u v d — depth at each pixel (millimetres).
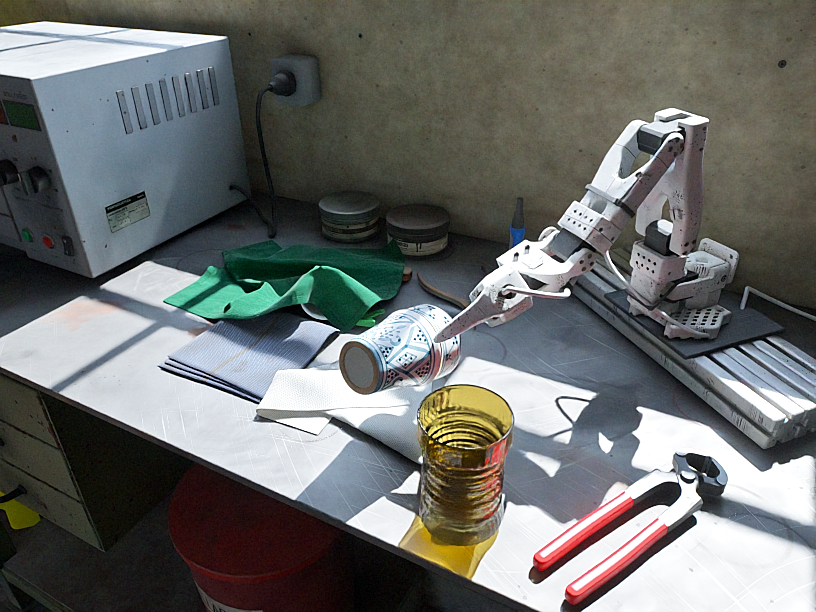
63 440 873
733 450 626
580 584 485
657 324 739
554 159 941
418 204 1040
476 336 803
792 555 523
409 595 1173
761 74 767
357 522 556
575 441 640
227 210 1166
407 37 961
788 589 496
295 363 747
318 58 1053
